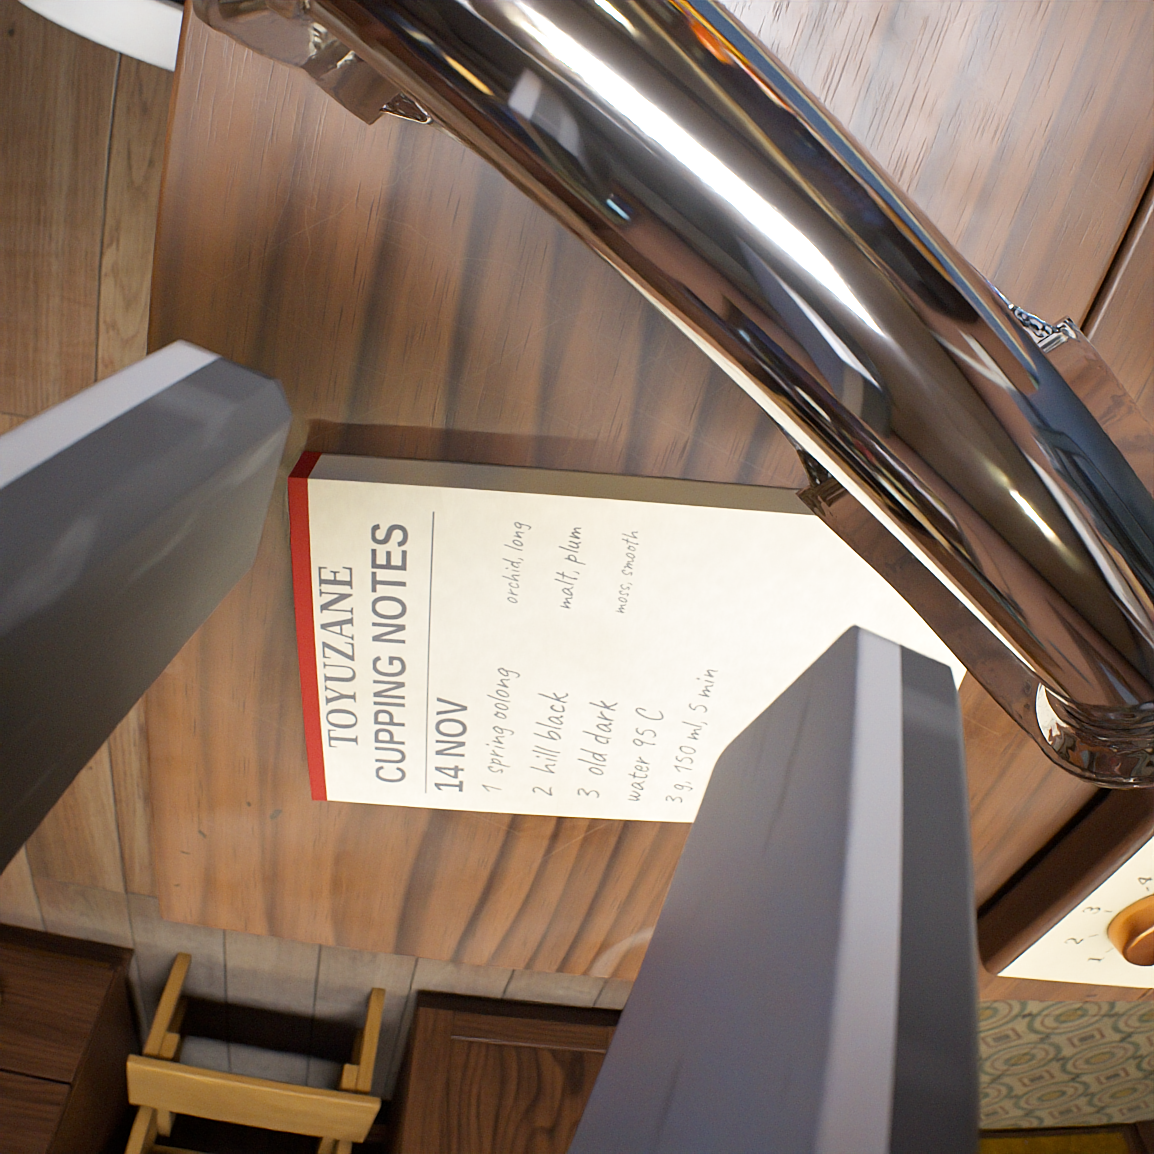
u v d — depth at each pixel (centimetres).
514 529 20.6
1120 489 8.4
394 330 19.4
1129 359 19.8
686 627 22.1
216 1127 173.1
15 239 86.1
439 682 23.0
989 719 25.9
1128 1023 178.3
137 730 124.2
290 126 16.9
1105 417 14.5
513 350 19.7
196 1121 173.2
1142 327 19.3
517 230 18.2
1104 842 26.6
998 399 7.6
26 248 86.7
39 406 96.8
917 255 7.1
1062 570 8.5
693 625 22.1
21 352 93.2
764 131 6.5
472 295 19.0
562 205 7.1
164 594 5.8
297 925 31.1
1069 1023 176.3
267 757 26.4
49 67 76.6
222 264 18.4
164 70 77.6
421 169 17.5
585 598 21.6
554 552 20.9
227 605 23.3
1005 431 7.7
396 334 19.4
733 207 6.7
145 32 60.2
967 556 8.6
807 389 7.7
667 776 25.0
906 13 15.7
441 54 6.2
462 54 6.1
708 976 5.3
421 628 22.1
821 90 16.6
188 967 155.2
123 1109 158.2
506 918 30.8
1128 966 29.4
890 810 5.0
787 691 7.1
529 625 22.0
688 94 6.2
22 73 76.7
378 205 17.8
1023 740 26.4
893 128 17.0
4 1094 121.1
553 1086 145.7
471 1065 146.2
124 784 130.4
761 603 21.8
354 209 17.9
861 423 7.8
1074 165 17.3
